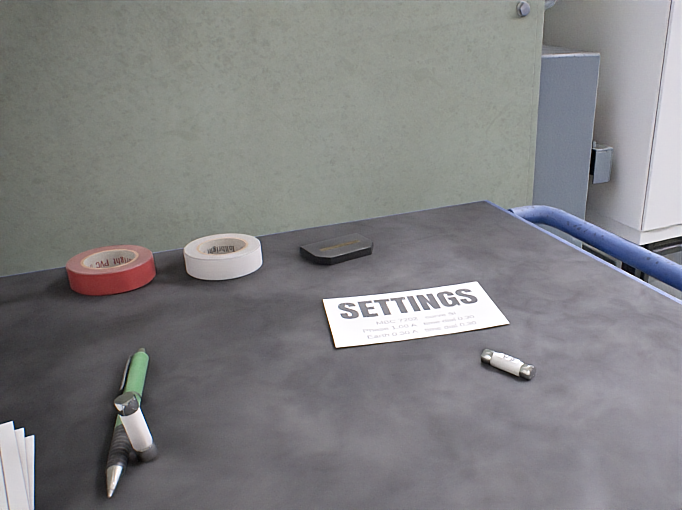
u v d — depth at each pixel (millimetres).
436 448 361
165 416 380
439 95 774
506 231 679
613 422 388
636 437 375
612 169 1085
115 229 642
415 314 504
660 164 1024
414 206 809
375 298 526
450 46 759
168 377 417
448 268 587
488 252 625
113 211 635
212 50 631
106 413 381
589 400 407
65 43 570
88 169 612
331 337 469
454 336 476
